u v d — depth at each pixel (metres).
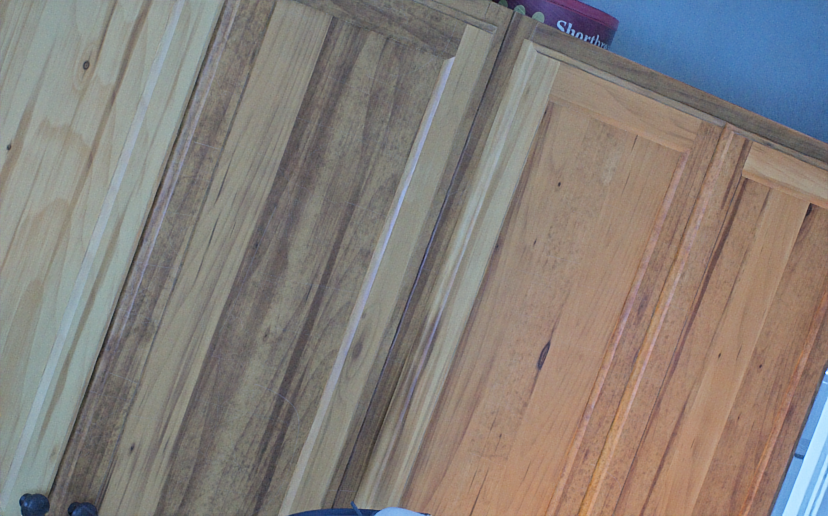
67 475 2.171
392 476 2.432
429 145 2.326
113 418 2.180
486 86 2.380
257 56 2.164
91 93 2.065
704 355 2.701
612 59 2.479
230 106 2.157
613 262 2.557
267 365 2.288
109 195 2.106
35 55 2.018
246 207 2.213
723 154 2.610
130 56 2.079
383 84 2.274
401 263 2.350
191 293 2.202
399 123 2.302
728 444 2.778
